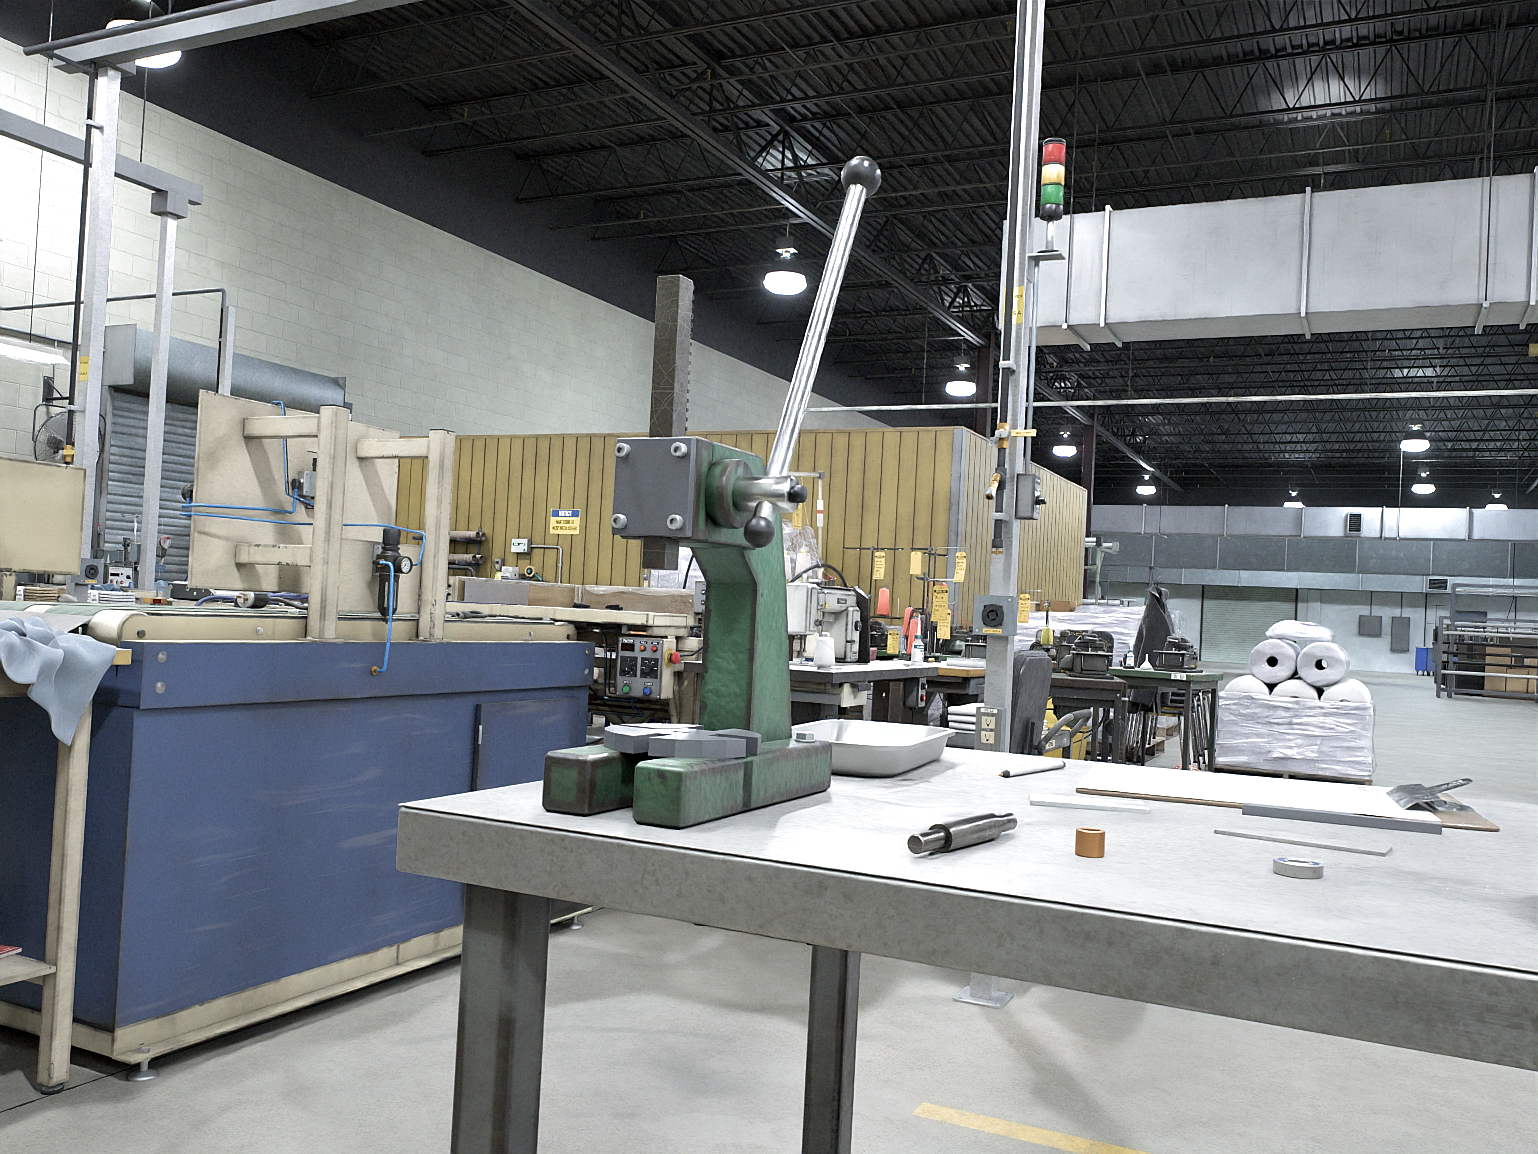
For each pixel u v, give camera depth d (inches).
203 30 191.34
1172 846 32.68
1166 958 24.58
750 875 28.54
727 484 33.49
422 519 534.87
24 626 92.67
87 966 100.54
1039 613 483.67
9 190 429.45
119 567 361.12
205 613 108.31
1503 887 29.40
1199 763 364.85
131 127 469.65
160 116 480.41
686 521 32.87
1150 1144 97.12
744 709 37.33
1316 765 350.31
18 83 430.86
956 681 252.89
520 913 33.39
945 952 26.51
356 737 121.01
